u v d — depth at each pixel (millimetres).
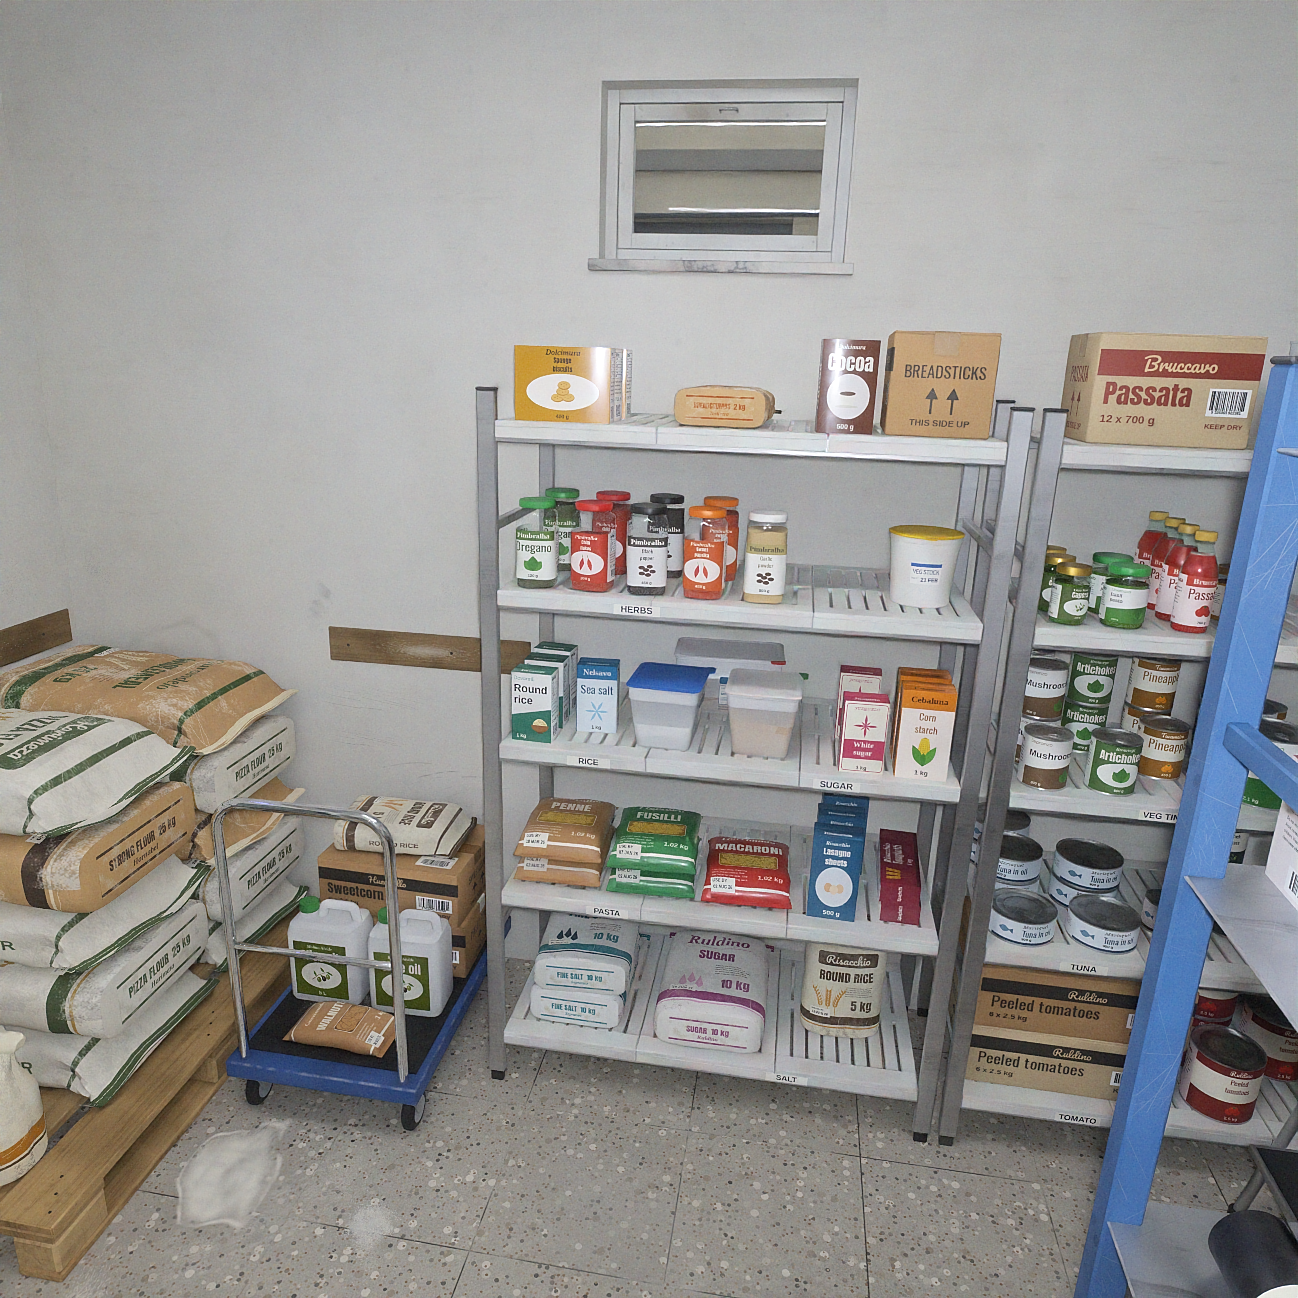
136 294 2537
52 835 1875
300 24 2281
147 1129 2209
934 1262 1966
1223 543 2265
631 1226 2028
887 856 2276
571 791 2736
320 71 2303
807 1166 2196
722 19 2133
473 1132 2263
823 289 2255
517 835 2806
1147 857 2510
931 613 1975
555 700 2170
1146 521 2280
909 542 1980
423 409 2495
